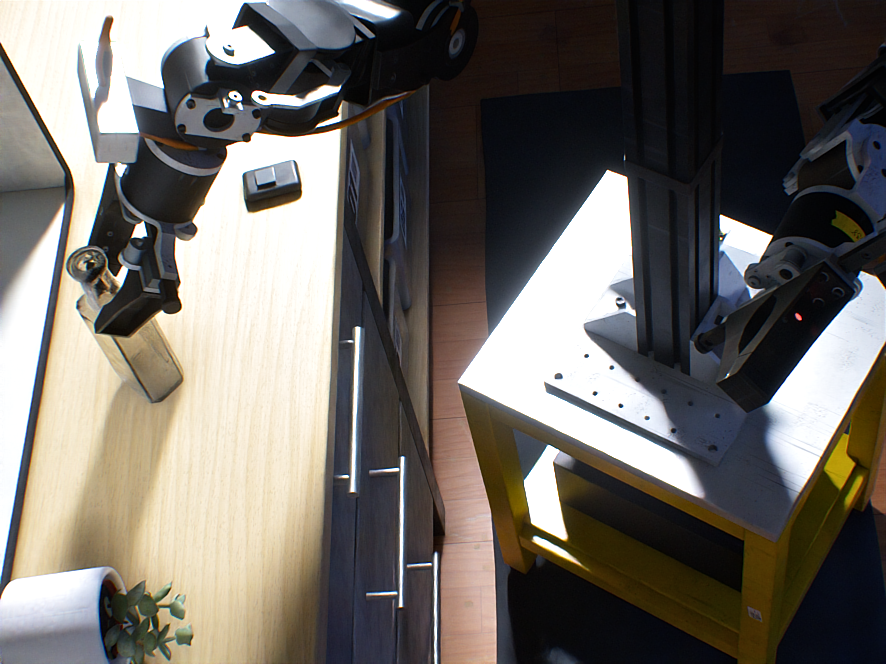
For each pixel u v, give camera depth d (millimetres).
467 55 1125
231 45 939
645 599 1757
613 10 2481
